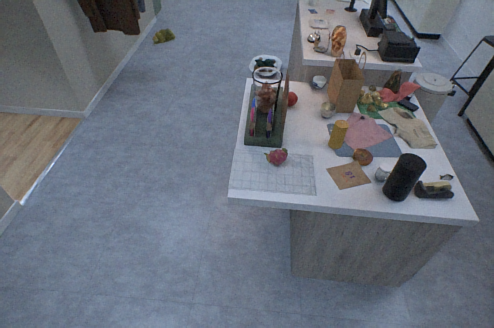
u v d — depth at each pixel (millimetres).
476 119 2729
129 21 2457
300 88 1908
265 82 1557
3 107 2748
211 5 4762
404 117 1721
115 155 2467
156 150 2523
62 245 1918
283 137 1581
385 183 1325
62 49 2387
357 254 1577
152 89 3132
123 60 3380
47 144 2526
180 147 2557
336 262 1658
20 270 1804
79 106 2682
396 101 1834
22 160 2396
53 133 2620
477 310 1742
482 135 2640
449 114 3013
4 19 2180
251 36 4074
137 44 3706
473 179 2427
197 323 1638
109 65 3112
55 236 1959
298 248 1624
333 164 1458
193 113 2886
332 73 1793
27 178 2275
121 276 1797
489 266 1926
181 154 2500
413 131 1616
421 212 1284
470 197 2300
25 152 2456
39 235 1960
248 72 3442
